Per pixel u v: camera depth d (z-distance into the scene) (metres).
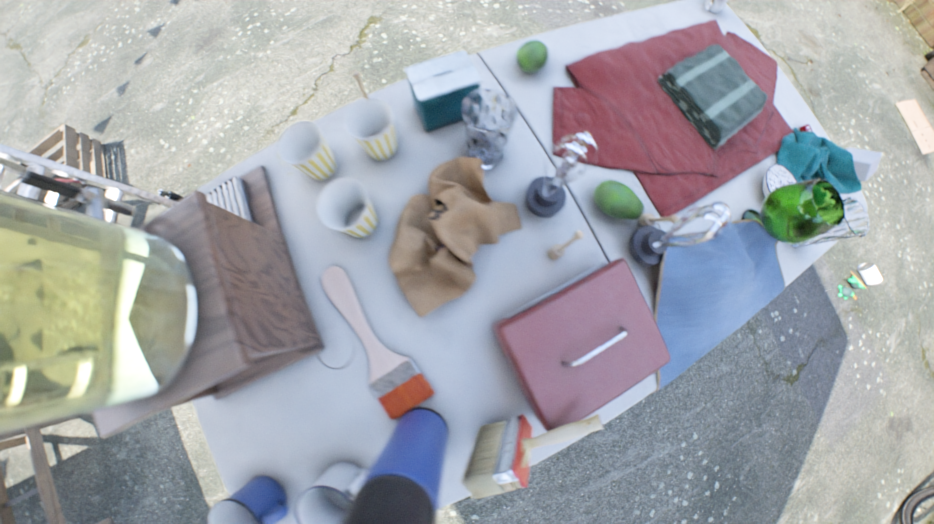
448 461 0.399
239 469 0.389
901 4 1.611
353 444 0.401
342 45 1.384
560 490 1.046
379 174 0.469
